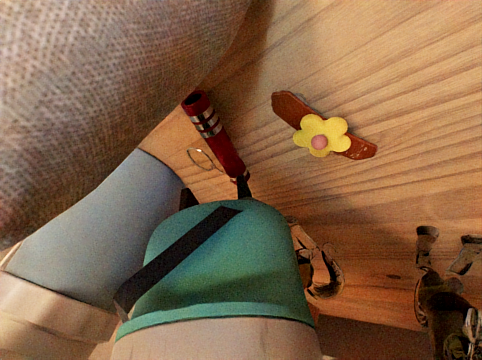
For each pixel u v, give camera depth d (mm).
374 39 106
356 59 115
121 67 50
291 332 83
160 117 77
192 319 78
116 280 204
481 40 95
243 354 73
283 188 214
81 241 192
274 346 77
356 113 136
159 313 82
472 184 150
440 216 181
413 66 110
